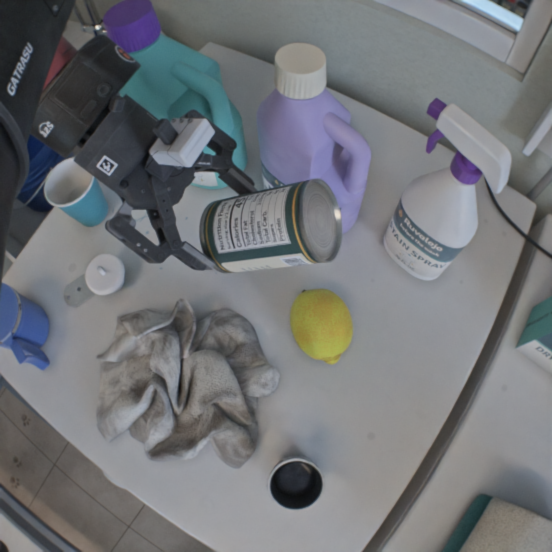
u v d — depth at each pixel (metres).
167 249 0.388
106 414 0.532
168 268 0.628
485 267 0.610
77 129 0.314
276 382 0.552
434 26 0.548
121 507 1.383
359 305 0.600
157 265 0.630
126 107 0.334
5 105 0.129
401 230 0.541
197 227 0.647
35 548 0.509
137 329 0.544
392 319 0.591
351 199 0.540
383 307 0.597
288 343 0.587
